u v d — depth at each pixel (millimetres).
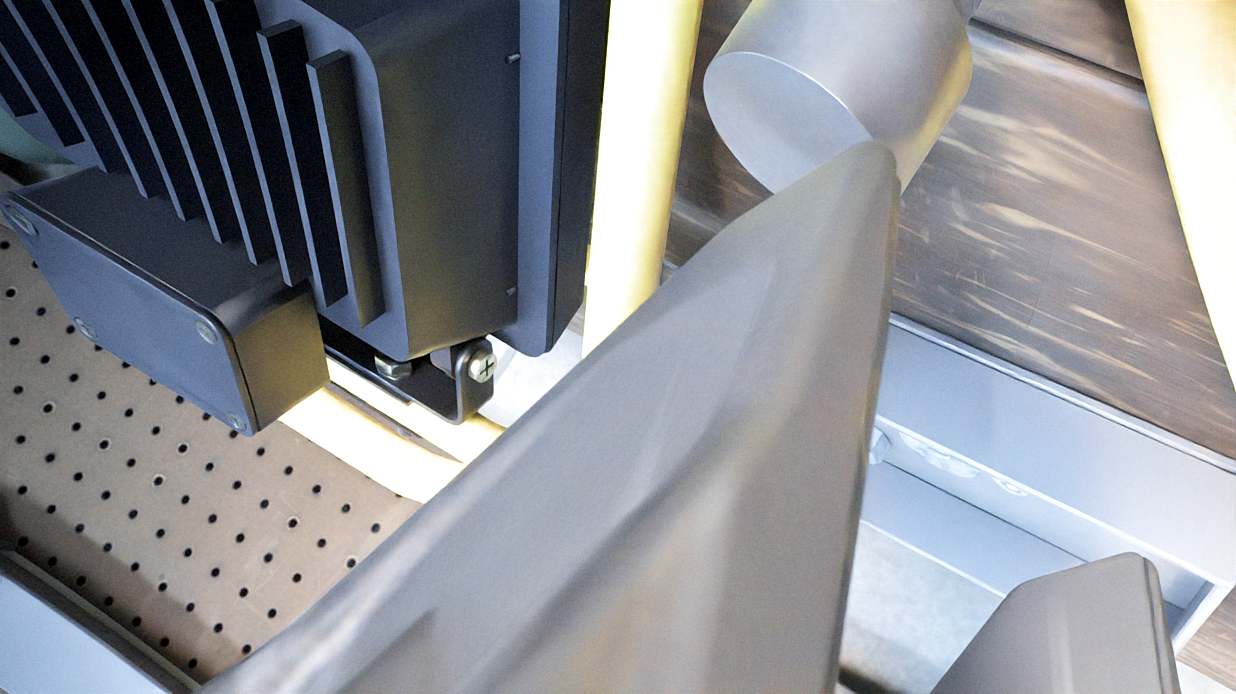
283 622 568
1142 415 277
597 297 210
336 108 179
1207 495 268
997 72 189
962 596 514
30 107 230
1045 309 256
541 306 246
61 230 217
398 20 175
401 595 52
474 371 258
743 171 283
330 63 173
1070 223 218
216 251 224
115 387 632
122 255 217
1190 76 143
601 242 198
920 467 421
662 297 56
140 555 597
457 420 274
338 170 187
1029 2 171
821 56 111
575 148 219
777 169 134
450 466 289
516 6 189
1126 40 166
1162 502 270
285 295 226
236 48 180
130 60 198
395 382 279
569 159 218
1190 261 206
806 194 53
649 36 162
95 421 628
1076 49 174
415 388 280
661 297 56
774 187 139
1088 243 220
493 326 248
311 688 52
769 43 113
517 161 216
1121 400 276
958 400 293
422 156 195
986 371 294
